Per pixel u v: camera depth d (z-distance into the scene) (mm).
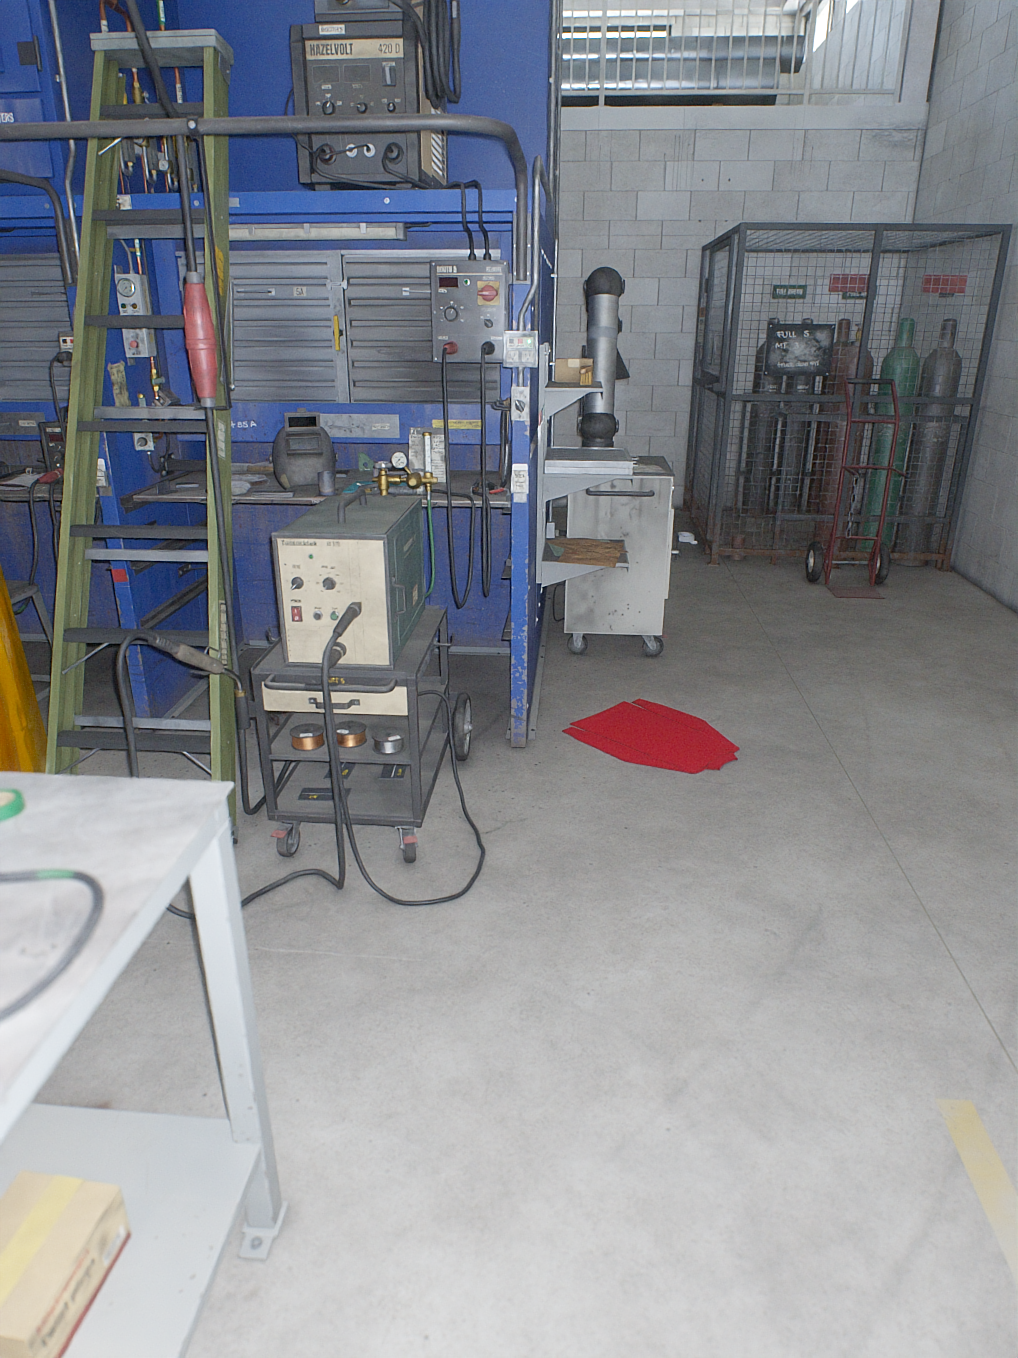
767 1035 2004
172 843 1133
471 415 3439
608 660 4220
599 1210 1605
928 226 5042
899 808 2944
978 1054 1948
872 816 2896
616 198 6749
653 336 7100
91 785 1273
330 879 2538
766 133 6510
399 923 2376
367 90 2648
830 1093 1851
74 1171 1426
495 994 2126
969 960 2239
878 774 3166
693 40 6743
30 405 3555
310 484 3265
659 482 3905
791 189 6634
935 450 5586
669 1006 2090
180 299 3365
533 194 2628
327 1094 1847
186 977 2175
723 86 6659
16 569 4335
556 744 3384
